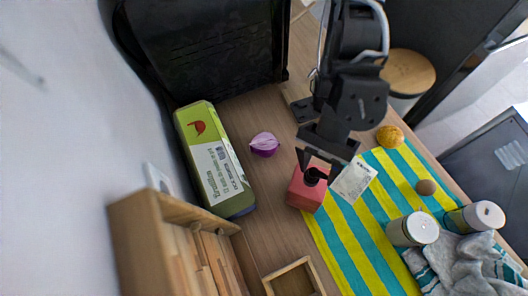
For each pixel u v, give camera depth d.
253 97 0.769
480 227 0.496
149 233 0.207
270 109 0.747
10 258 0.124
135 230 0.209
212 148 0.535
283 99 0.764
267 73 0.691
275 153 0.679
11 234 0.129
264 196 0.624
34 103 0.188
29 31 0.221
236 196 0.486
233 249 0.557
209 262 0.377
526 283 0.470
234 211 0.501
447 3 1.100
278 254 0.562
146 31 0.451
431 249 0.536
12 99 0.169
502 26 0.948
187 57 0.530
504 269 0.494
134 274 0.195
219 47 0.546
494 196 1.091
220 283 0.381
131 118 0.392
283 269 0.440
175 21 0.460
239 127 0.719
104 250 0.196
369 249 0.565
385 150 0.680
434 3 1.153
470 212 0.507
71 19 0.324
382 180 0.640
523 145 0.931
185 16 0.463
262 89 0.783
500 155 1.026
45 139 0.183
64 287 0.147
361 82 0.286
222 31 0.516
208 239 0.422
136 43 0.707
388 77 1.193
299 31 0.907
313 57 0.846
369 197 0.620
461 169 1.238
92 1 0.454
